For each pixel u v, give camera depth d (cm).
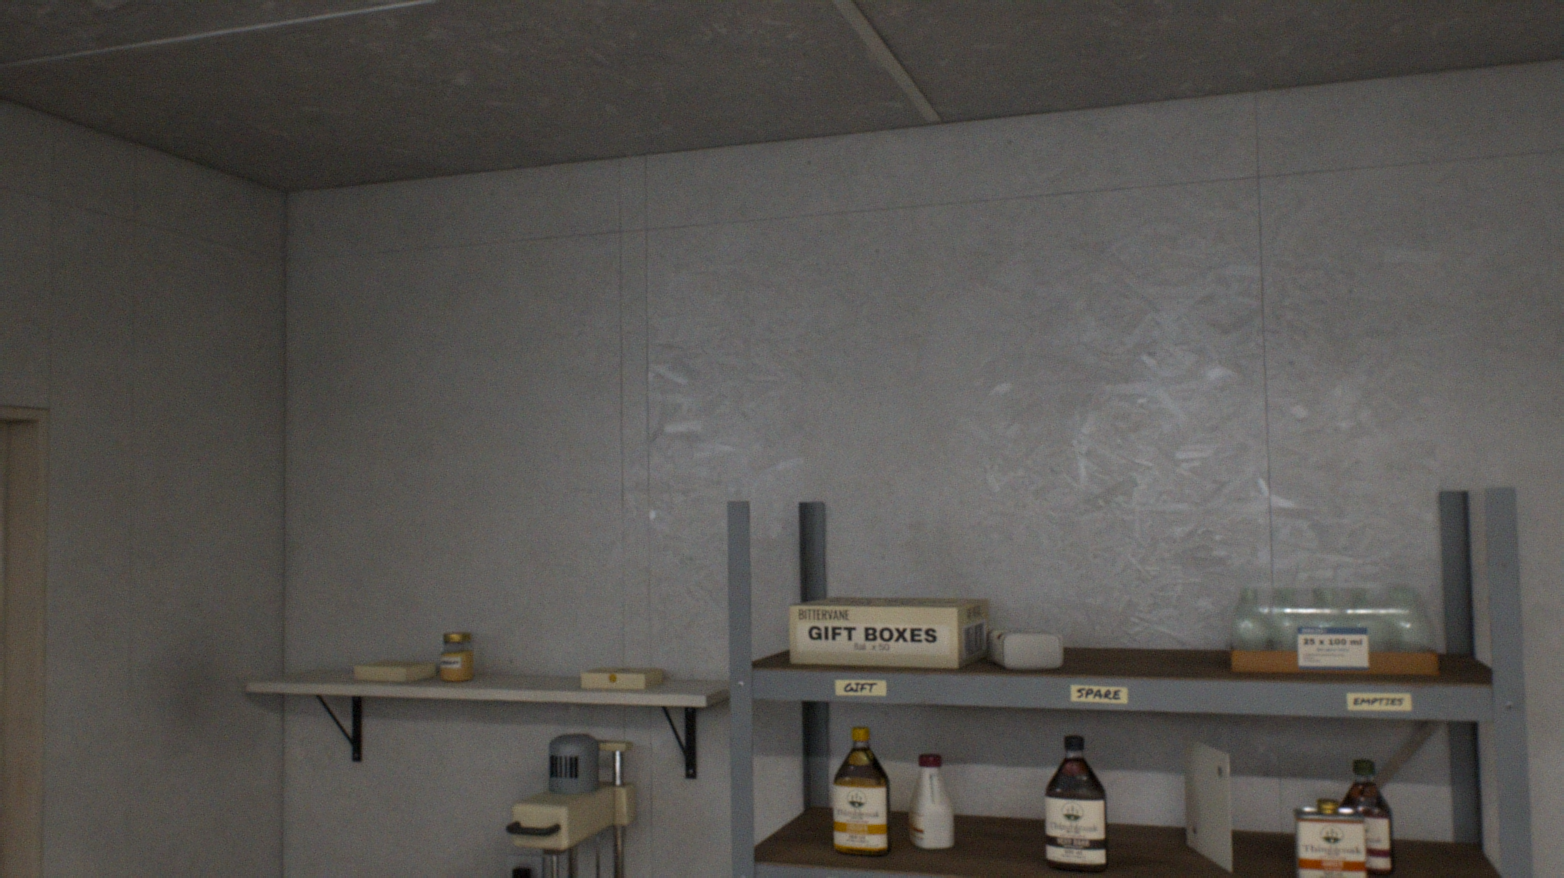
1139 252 255.5
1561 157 234.0
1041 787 256.4
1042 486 259.0
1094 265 258.0
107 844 261.1
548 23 210.8
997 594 260.7
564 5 203.4
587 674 268.8
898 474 267.9
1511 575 193.4
